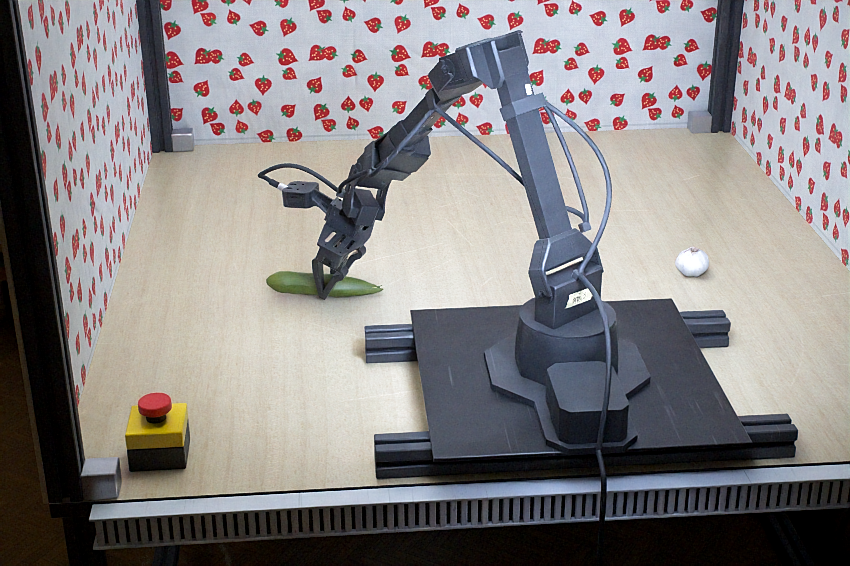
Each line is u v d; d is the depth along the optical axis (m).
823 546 2.669
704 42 2.621
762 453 1.610
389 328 1.840
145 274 2.095
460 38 2.576
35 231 1.392
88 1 1.952
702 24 2.604
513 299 2.007
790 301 1.994
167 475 1.593
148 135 2.542
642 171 2.480
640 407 1.637
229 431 1.680
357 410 1.723
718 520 2.747
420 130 1.797
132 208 2.293
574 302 1.659
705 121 2.655
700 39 2.618
